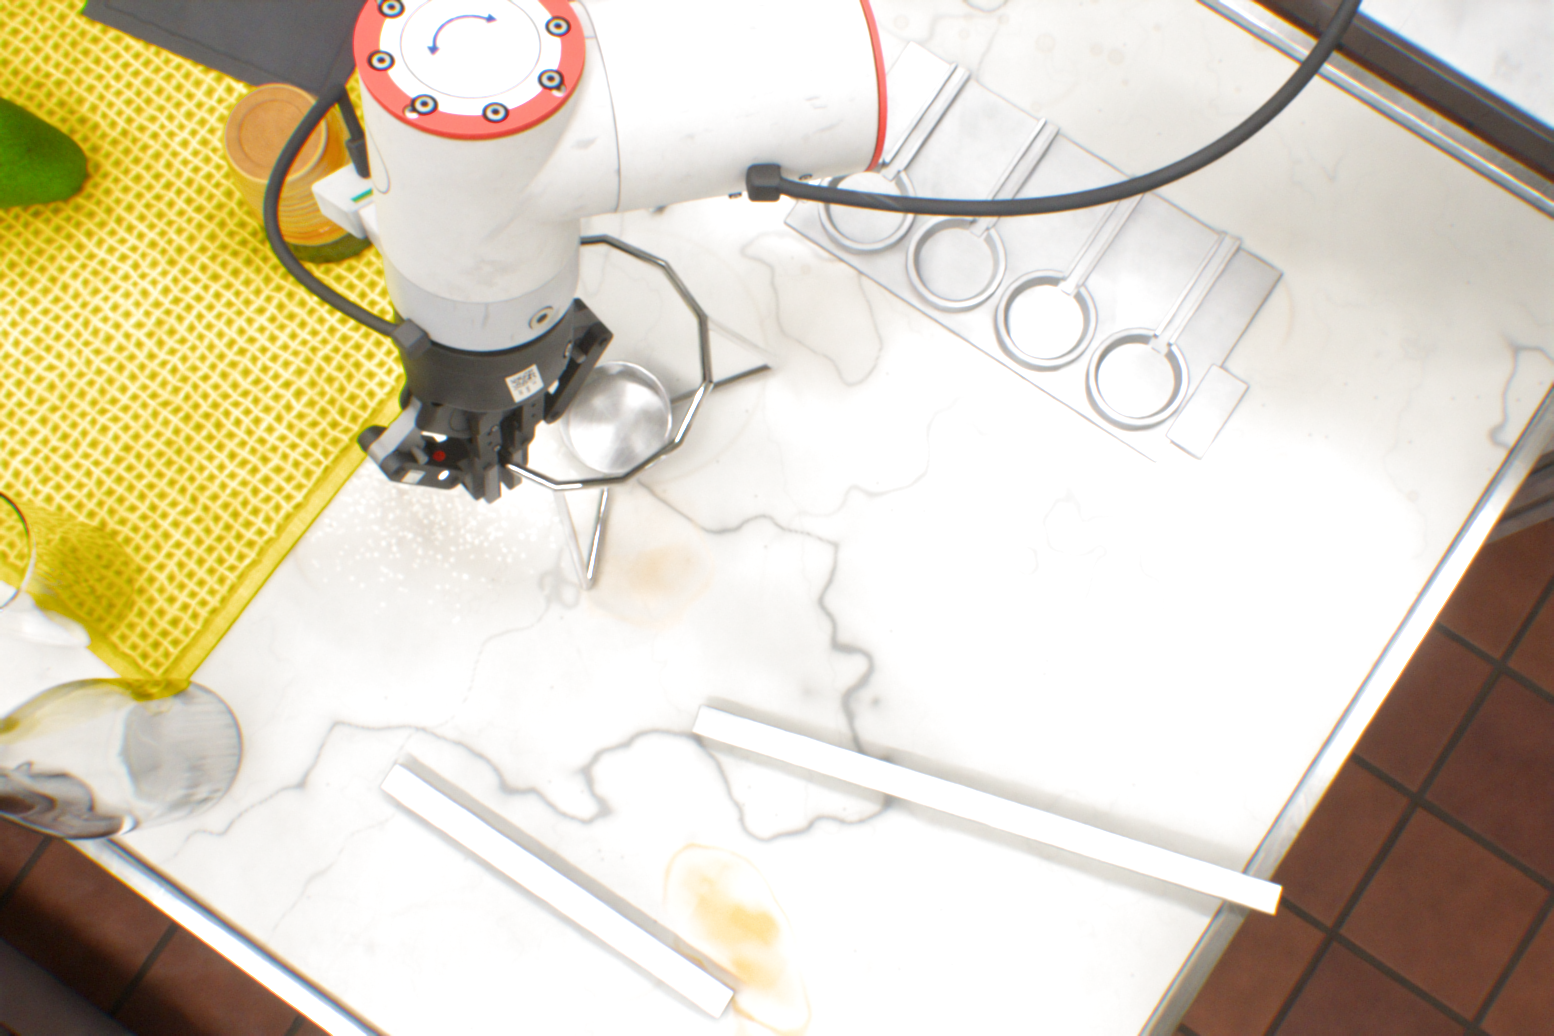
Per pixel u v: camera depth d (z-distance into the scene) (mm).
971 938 1015
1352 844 1884
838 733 1035
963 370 1065
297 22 1104
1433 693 1905
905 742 1033
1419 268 1066
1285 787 1023
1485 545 1927
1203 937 1009
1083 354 1060
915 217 1075
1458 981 1860
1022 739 1031
